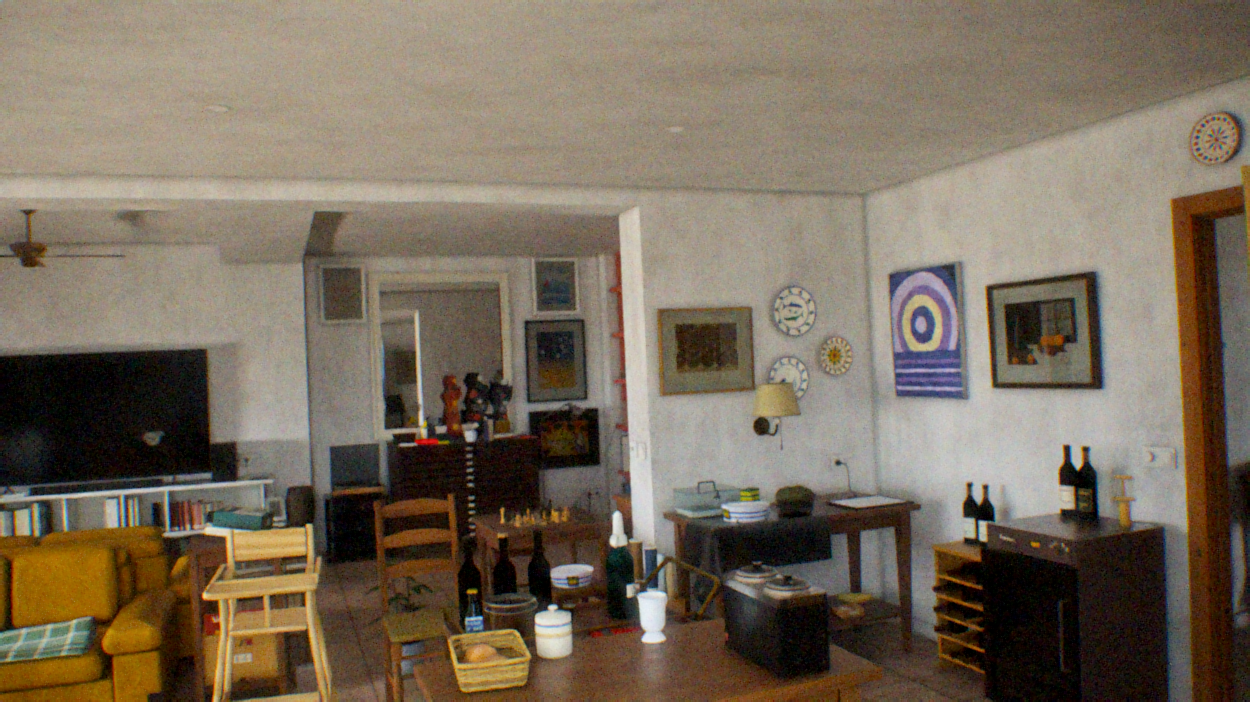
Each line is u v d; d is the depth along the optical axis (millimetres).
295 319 7869
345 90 2969
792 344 5166
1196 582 3429
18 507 7052
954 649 4487
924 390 4897
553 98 3181
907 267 5028
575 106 3293
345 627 5689
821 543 4464
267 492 7719
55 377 7066
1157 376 3590
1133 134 3648
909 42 2743
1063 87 3277
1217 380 3412
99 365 7181
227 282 7684
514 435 8303
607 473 9142
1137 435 3686
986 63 2971
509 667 2199
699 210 4989
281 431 7798
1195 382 3420
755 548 4333
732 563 4333
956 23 2591
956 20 2567
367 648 5233
